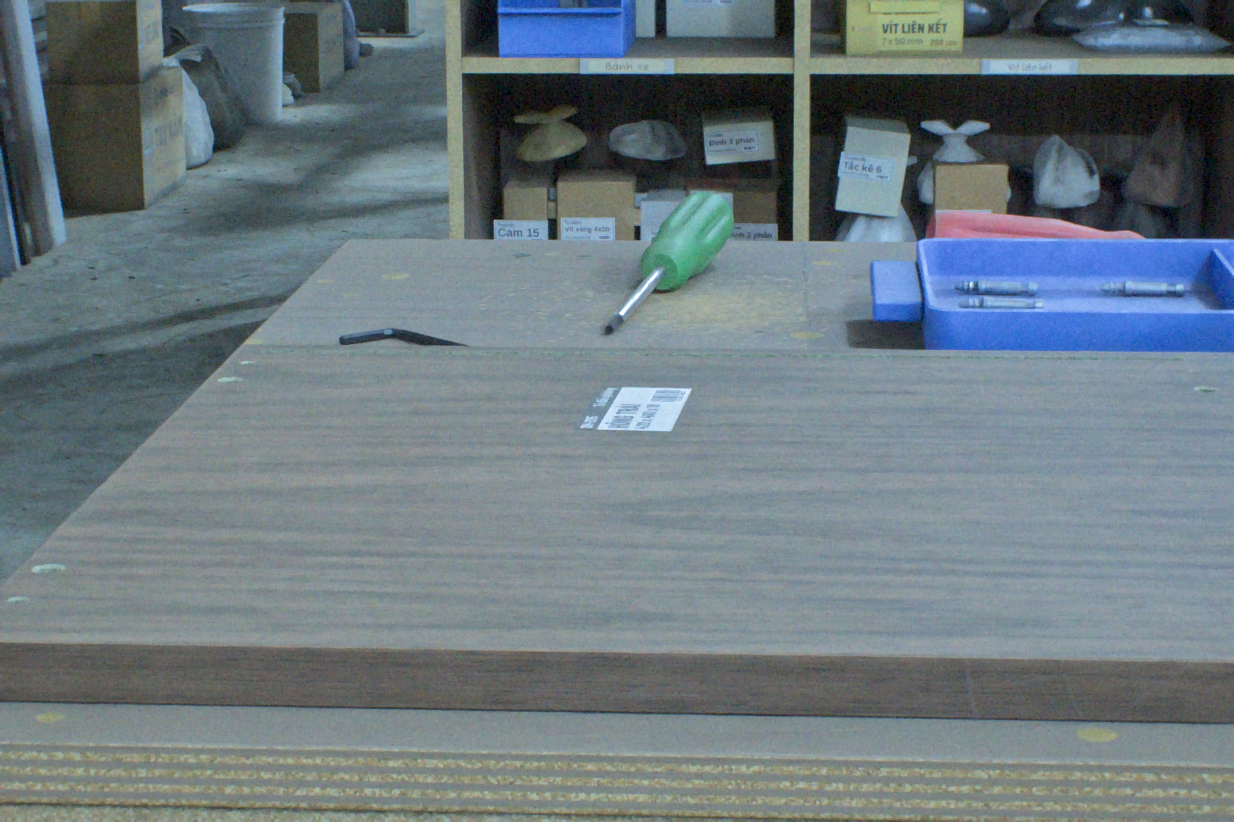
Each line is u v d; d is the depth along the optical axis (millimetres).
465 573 829
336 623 782
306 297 1357
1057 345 1170
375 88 9348
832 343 1242
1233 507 896
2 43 6093
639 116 3793
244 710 766
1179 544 855
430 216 6705
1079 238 1374
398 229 6521
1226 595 802
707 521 884
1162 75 3730
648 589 812
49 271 6010
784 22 3751
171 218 6701
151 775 743
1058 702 751
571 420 1021
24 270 6024
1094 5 3591
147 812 747
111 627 780
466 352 1142
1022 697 752
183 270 6011
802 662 754
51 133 6807
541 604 798
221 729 751
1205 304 1298
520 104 3801
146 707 769
